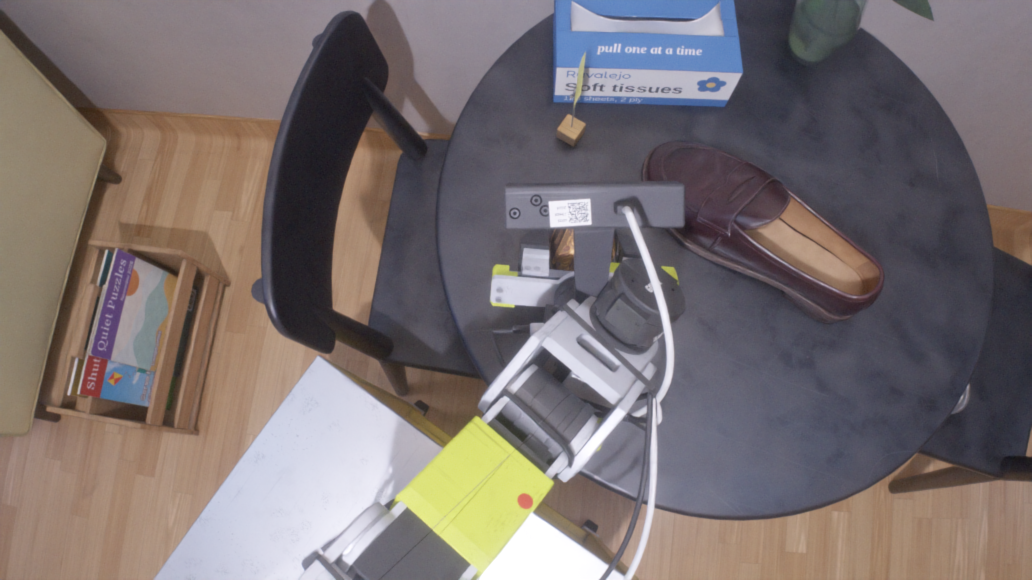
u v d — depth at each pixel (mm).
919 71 1032
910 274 758
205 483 1411
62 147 1310
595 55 744
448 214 779
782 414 718
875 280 688
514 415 443
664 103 811
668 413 719
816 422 715
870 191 785
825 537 1374
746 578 1355
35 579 1349
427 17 1085
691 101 804
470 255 766
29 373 1281
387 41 1165
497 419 450
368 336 958
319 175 859
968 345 735
